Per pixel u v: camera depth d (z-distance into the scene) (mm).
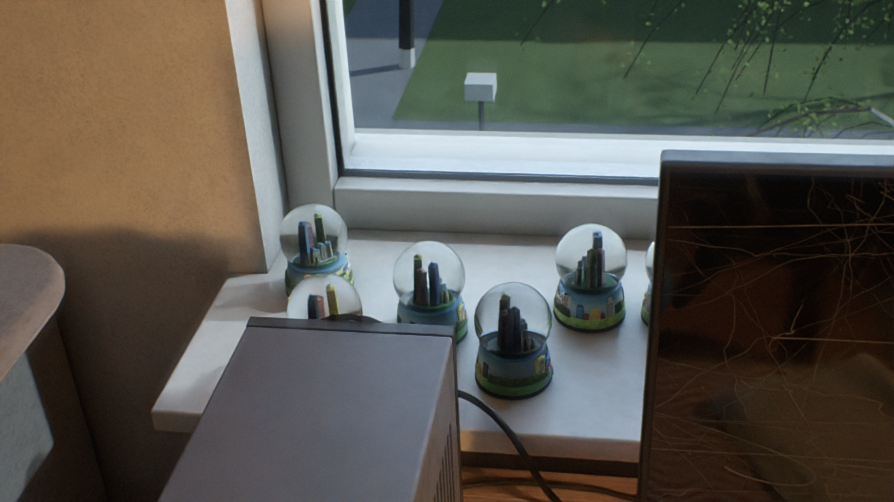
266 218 1082
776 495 701
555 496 877
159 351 1171
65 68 1001
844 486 689
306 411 699
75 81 1006
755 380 655
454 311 963
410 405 700
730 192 590
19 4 972
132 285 1127
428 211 1132
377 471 649
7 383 1042
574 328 983
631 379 924
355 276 1079
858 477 684
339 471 651
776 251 605
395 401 704
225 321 1023
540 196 1104
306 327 778
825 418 662
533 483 990
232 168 1033
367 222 1150
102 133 1033
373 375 728
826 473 686
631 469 1165
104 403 1225
